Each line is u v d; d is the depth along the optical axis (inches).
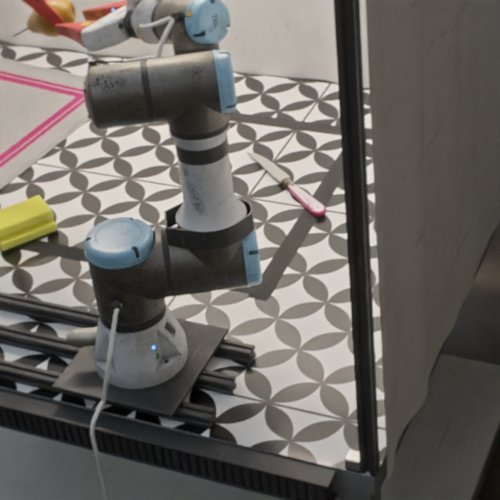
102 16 73.01
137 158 85.48
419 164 55.18
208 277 62.07
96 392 64.96
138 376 64.40
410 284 57.89
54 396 66.58
